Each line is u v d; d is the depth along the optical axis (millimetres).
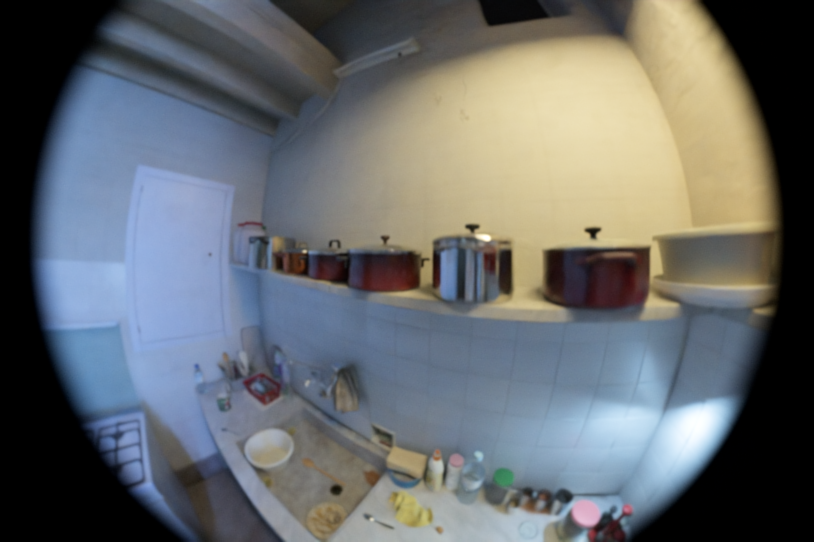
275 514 268
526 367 510
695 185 250
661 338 302
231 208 1191
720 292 100
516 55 578
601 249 252
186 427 608
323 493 472
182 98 726
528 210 563
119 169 479
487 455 507
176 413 592
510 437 485
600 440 325
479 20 648
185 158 862
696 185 247
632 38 296
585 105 464
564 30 465
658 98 312
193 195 935
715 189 179
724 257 103
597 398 376
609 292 237
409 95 805
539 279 532
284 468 554
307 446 739
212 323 1006
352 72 1020
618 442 287
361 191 894
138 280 599
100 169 371
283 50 700
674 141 301
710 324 173
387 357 756
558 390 447
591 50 423
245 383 921
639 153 379
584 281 273
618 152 417
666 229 333
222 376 982
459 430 577
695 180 248
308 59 849
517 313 342
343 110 1029
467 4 679
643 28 223
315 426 898
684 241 181
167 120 696
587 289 266
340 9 1336
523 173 575
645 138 362
